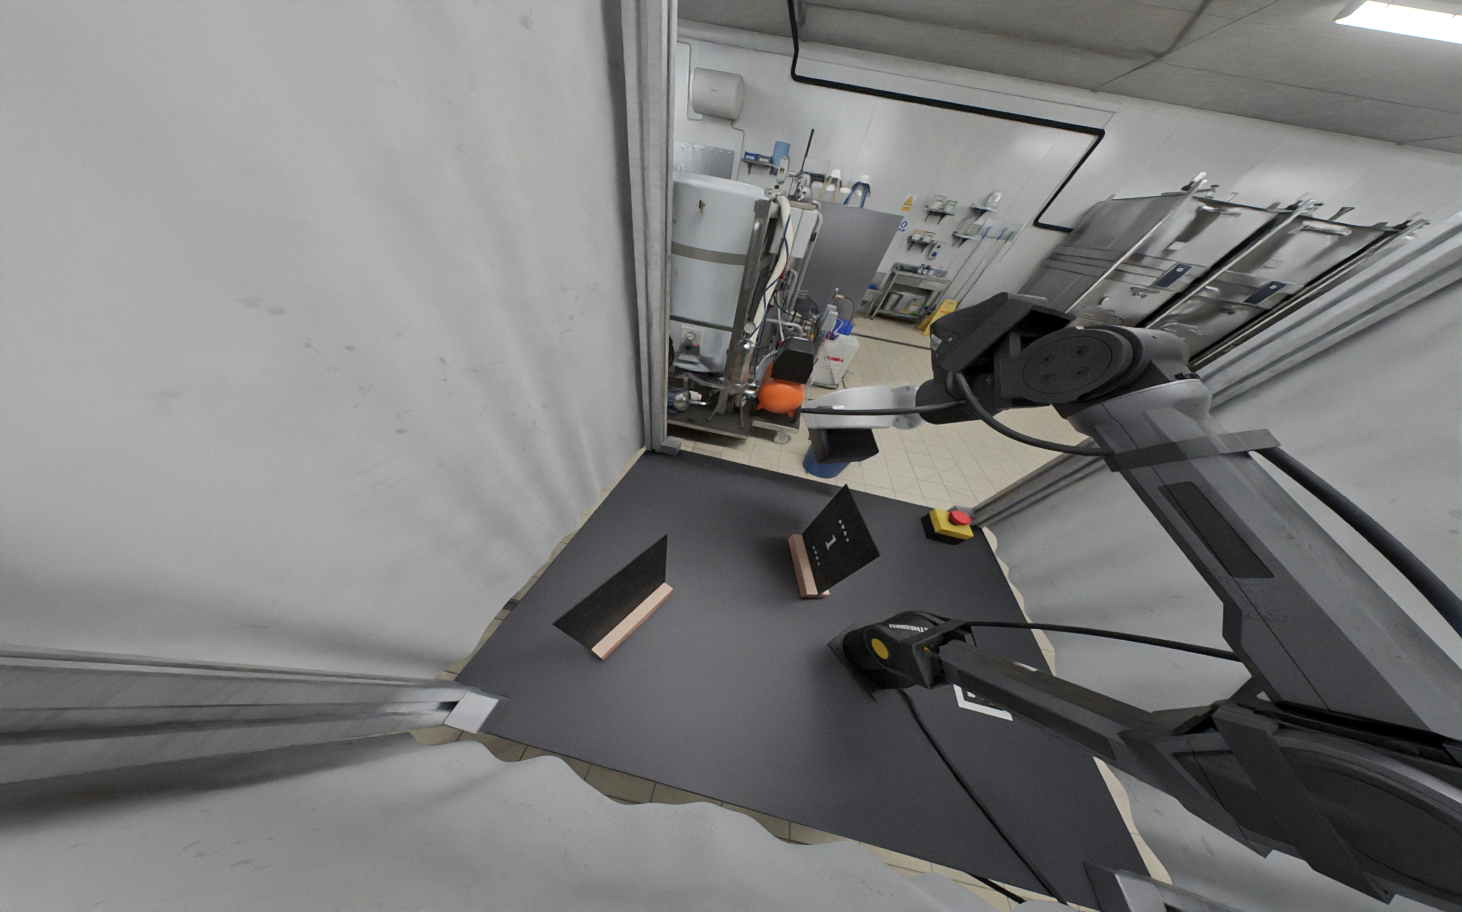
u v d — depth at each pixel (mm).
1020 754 411
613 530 584
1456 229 289
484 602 412
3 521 117
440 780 251
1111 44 2683
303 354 180
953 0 2530
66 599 138
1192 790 170
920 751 398
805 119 3989
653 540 580
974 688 292
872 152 4105
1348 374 348
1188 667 374
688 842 248
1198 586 390
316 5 143
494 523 372
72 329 121
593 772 801
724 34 3597
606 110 326
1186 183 3831
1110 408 186
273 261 155
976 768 393
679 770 353
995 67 3328
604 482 655
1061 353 198
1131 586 447
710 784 348
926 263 4918
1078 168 3855
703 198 1226
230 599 182
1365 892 127
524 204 275
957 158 4011
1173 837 345
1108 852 353
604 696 394
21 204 107
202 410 155
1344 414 334
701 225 1296
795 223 1385
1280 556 145
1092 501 548
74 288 119
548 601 471
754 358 3181
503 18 217
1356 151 3443
